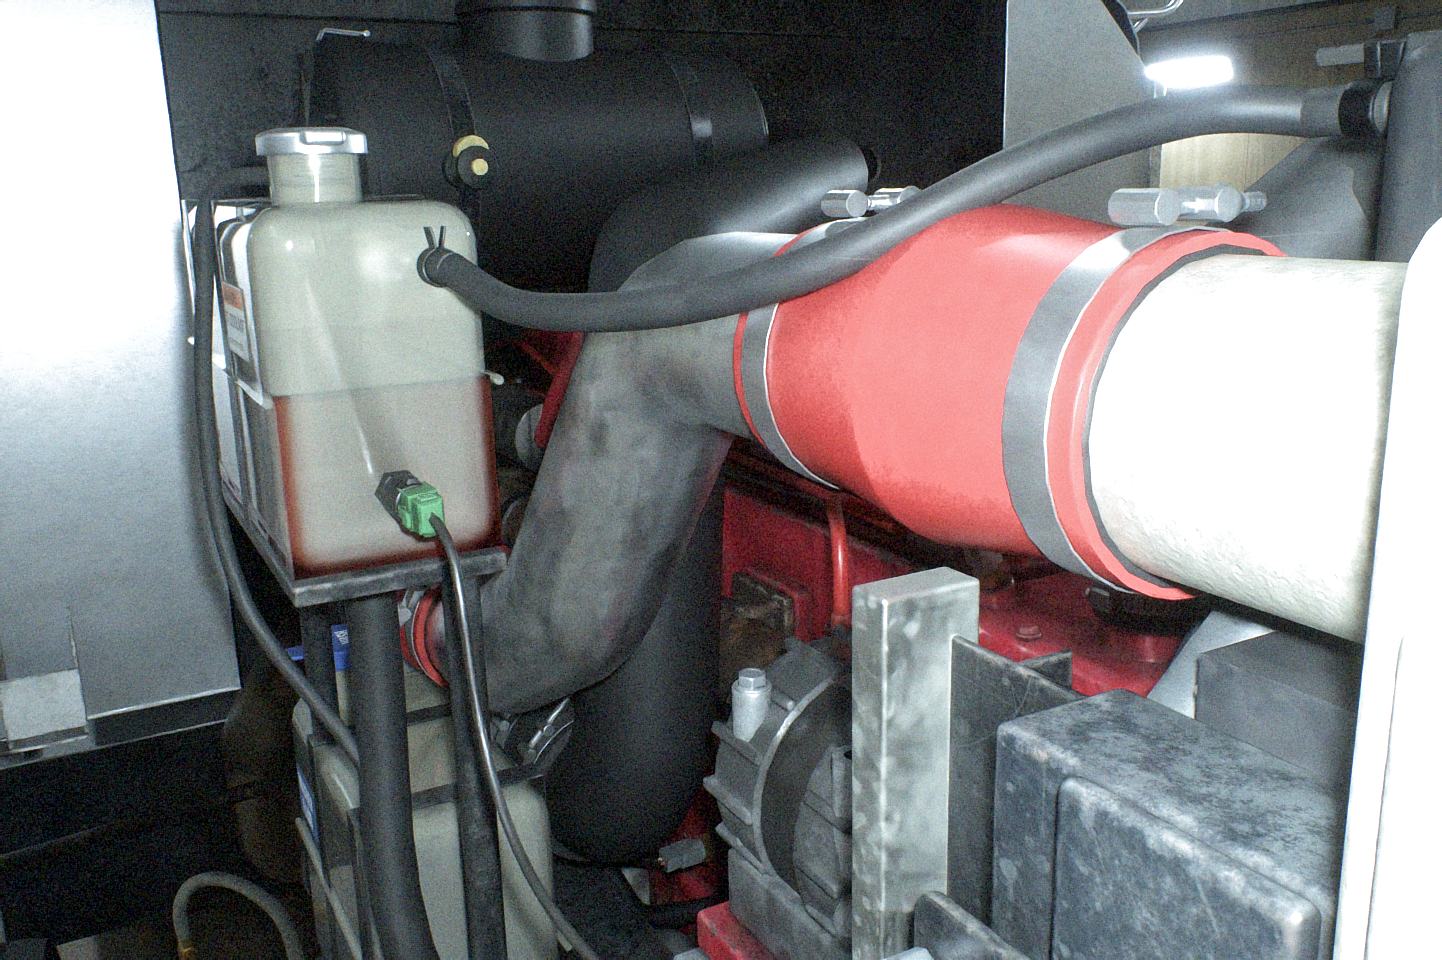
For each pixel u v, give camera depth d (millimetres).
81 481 1446
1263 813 319
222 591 1548
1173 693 402
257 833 2102
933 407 406
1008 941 385
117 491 1467
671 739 983
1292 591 317
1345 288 313
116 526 1474
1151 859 312
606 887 1270
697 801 1305
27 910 2116
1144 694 718
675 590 960
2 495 1409
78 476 1443
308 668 950
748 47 2009
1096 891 332
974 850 462
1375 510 283
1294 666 360
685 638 971
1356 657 366
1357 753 246
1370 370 289
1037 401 365
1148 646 745
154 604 1512
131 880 2191
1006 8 1954
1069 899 342
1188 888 303
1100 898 331
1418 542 227
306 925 3112
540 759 1069
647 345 615
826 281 458
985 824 453
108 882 2172
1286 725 349
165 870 2216
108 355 1434
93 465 1449
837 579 827
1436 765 224
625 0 1862
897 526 966
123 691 1514
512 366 1999
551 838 1084
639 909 1338
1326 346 302
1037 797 363
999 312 390
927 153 2169
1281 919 280
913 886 472
